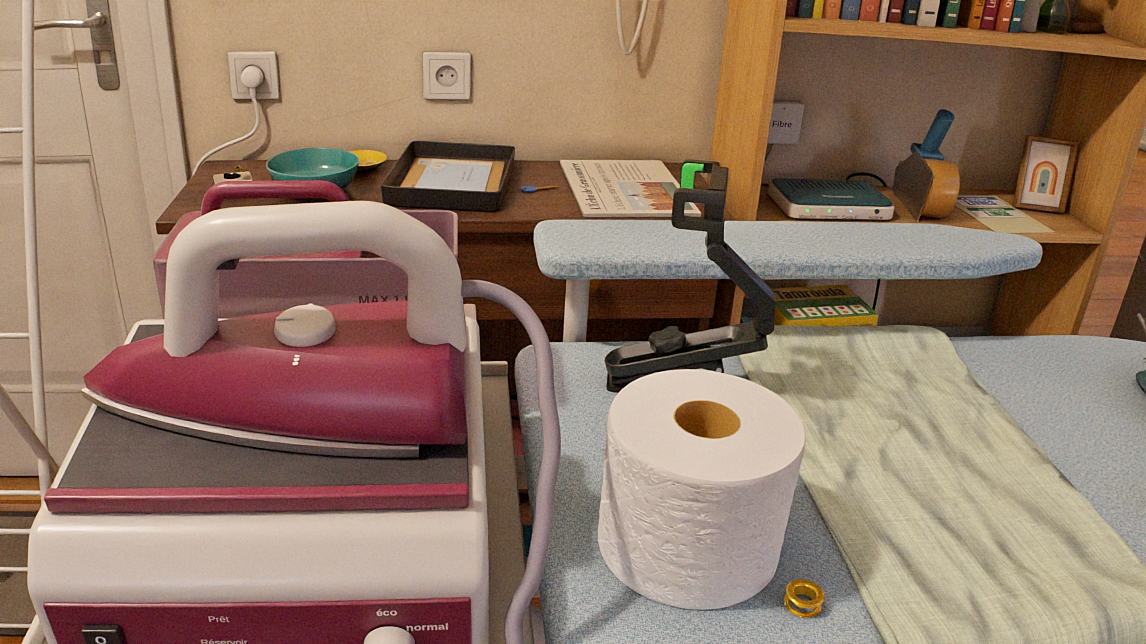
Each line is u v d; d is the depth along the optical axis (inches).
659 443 19.89
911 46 62.78
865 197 59.94
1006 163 68.10
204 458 19.19
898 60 63.21
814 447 26.33
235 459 19.23
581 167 61.50
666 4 59.72
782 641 19.79
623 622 20.17
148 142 59.92
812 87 63.58
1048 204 63.50
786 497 19.92
